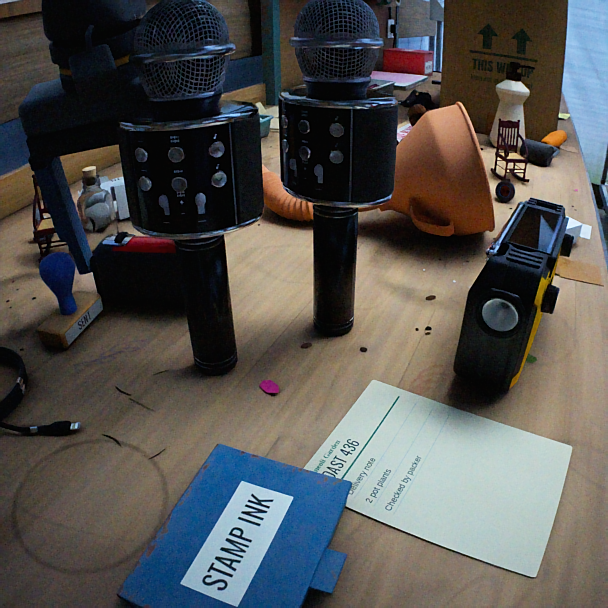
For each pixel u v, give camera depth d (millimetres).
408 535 243
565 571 211
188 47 230
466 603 204
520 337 295
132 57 235
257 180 285
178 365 367
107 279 421
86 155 762
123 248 409
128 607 202
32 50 639
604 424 300
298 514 239
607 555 214
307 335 399
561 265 494
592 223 597
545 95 894
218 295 324
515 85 824
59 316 388
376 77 1634
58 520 243
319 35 268
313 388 346
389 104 287
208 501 245
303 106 292
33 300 447
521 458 282
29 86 660
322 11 264
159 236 281
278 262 502
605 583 199
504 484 266
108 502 259
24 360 368
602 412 310
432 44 3075
